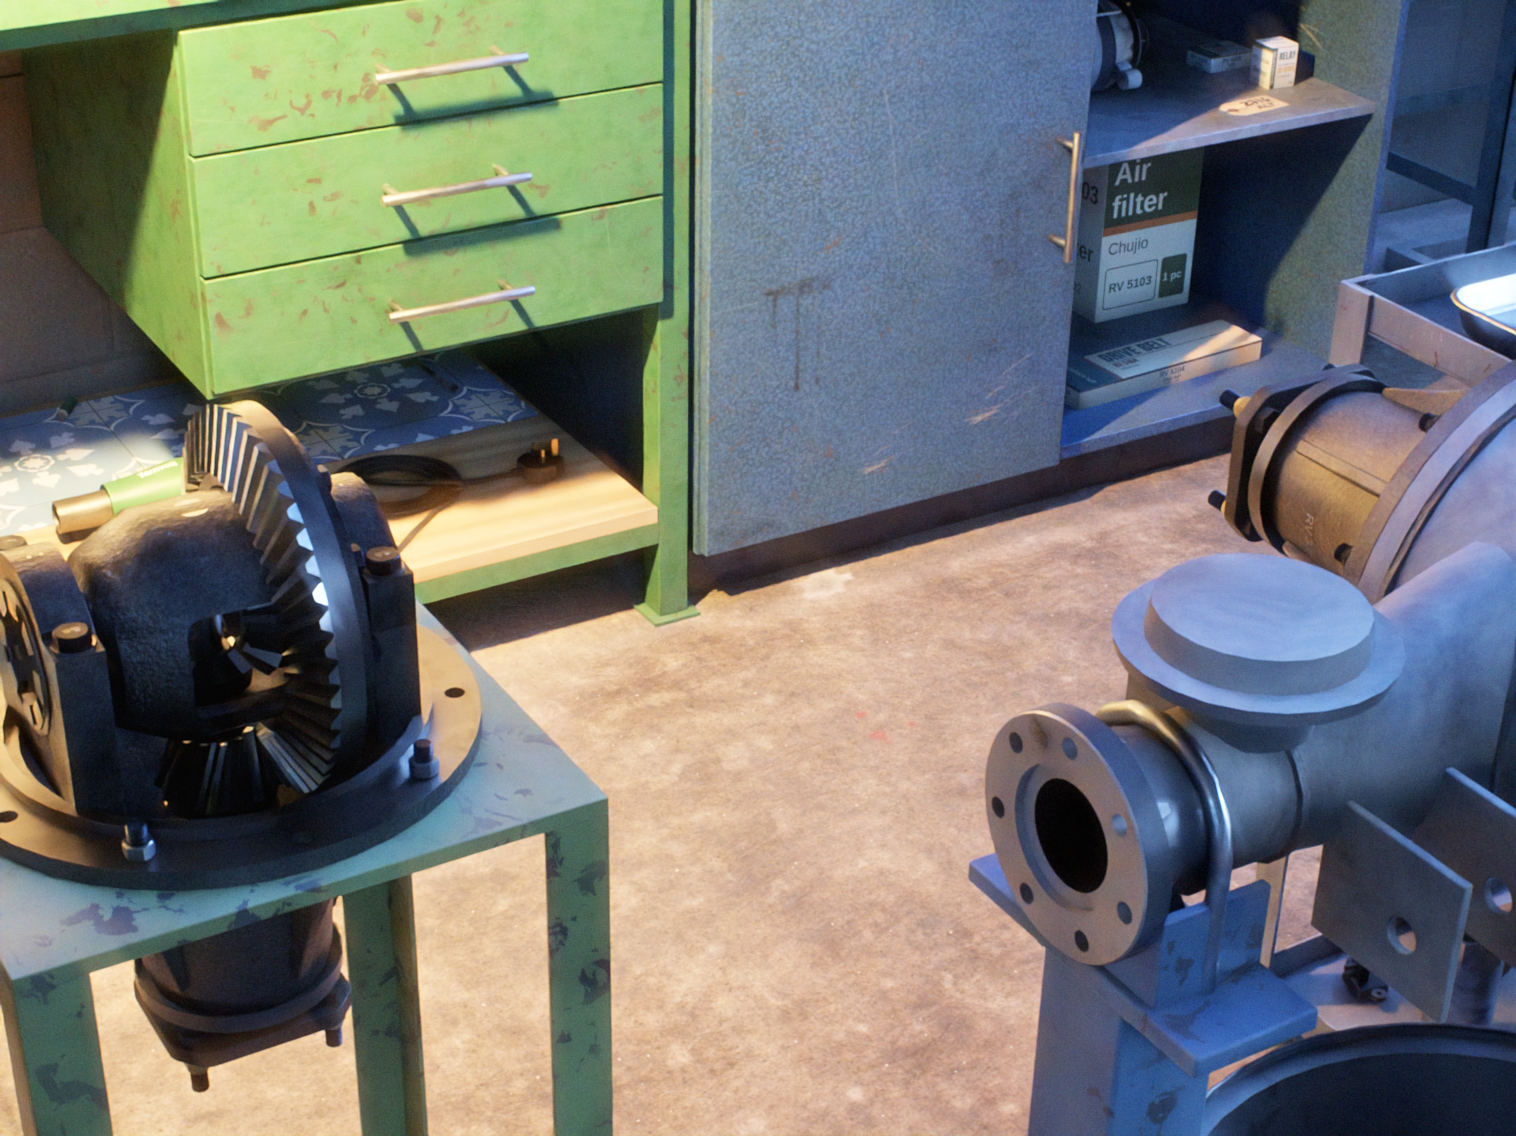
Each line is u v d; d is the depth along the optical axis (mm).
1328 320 3553
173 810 1288
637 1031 2387
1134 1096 1142
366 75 2537
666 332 2892
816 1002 2432
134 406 3211
